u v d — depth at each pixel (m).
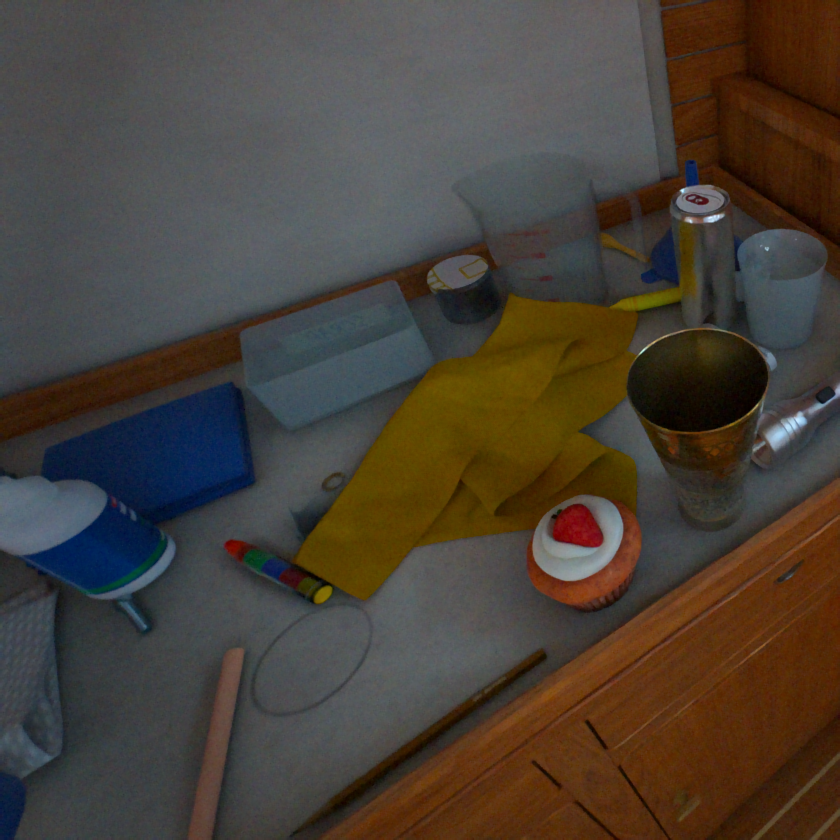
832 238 0.694
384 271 0.639
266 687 0.373
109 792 0.337
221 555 0.438
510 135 0.641
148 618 0.406
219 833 0.323
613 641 0.358
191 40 0.462
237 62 0.483
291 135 0.528
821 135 0.624
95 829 0.325
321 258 0.595
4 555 0.441
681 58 0.715
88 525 0.379
